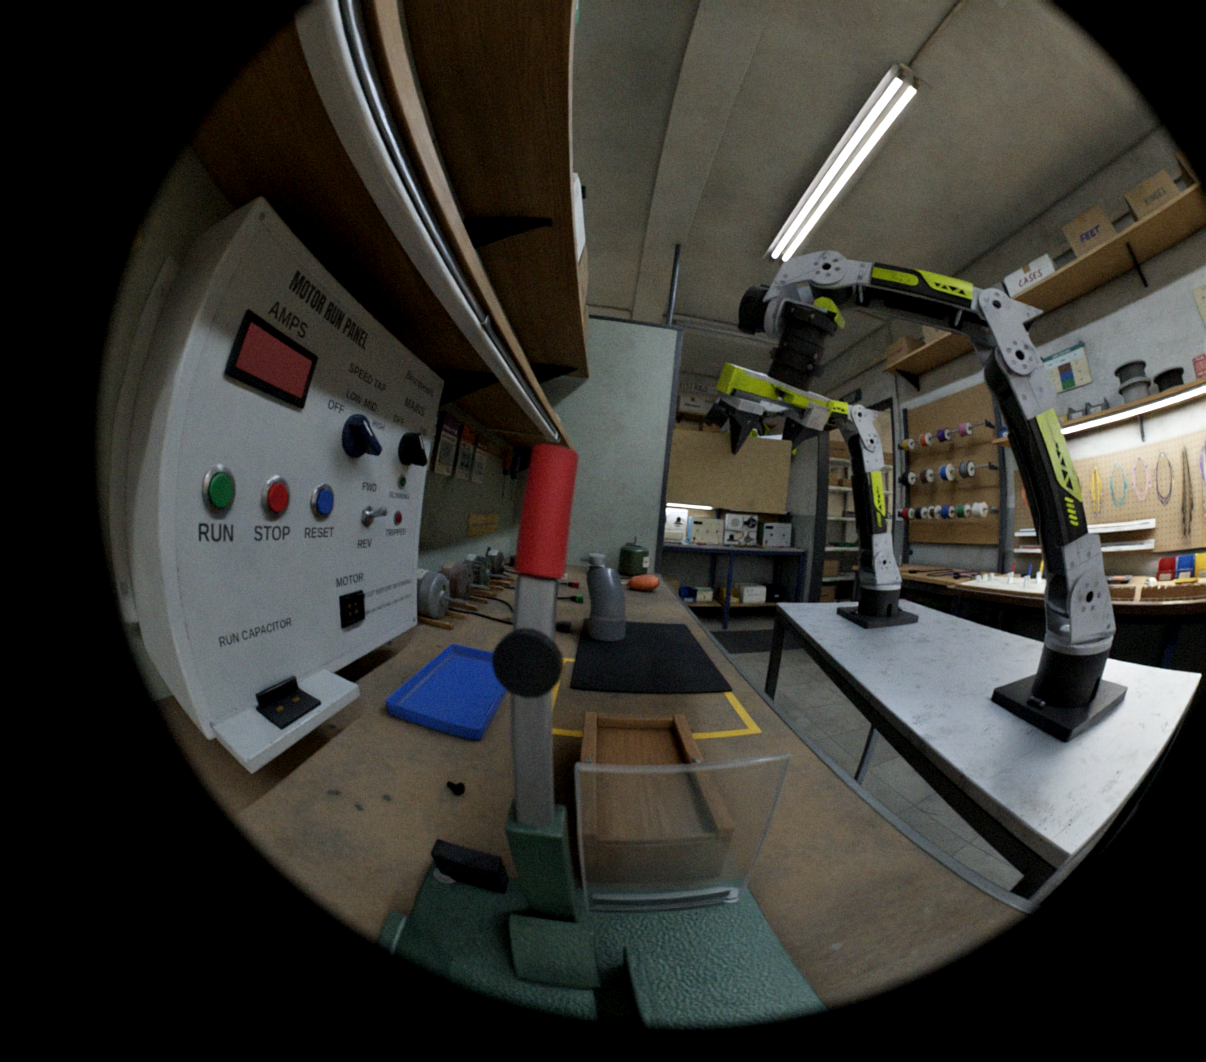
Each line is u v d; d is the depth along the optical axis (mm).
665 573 3801
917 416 2208
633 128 1225
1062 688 150
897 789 776
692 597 3433
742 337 3139
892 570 653
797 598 3402
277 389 138
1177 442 382
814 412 446
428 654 375
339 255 207
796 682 1988
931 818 541
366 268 238
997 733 169
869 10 420
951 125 812
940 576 1464
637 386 1598
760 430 652
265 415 131
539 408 701
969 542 1618
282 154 70
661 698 400
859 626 615
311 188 118
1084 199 644
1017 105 493
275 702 86
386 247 216
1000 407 296
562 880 62
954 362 1884
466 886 60
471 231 582
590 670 455
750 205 1690
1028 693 196
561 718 315
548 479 116
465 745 218
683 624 748
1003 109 565
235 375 95
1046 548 237
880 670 390
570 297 912
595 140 1291
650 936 53
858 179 1276
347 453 236
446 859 66
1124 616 368
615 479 1511
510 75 274
